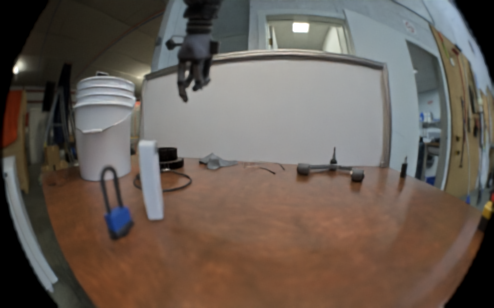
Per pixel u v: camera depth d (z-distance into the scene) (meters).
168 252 0.174
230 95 0.863
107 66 2.950
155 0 1.352
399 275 0.086
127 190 0.361
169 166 0.631
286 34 2.021
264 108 0.829
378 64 0.622
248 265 0.169
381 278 0.099
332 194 0.399
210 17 0.241
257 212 0.321
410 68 0.821
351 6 0.943
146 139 1.039
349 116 0.731
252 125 0.852
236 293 0.122
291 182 0.522
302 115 0.789
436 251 0.074
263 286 0.133
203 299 0.108
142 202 0.311
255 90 0.830
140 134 1.021
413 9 0.639
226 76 0.857
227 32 2.354
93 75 3.103
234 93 0.857
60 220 0.118
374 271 0.116
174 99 0.948
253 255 0.190
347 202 0.338
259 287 0.131
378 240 0.174
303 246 0.203
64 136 1.903
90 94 0.320
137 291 0.090
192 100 0.918
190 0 0.208
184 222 0.262
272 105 0.818
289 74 0.781
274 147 0.838
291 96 0.792
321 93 0.754
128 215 0.200
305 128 0.793
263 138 0.846
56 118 1.640
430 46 0.698
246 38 2.301
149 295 0.091
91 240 0.130
